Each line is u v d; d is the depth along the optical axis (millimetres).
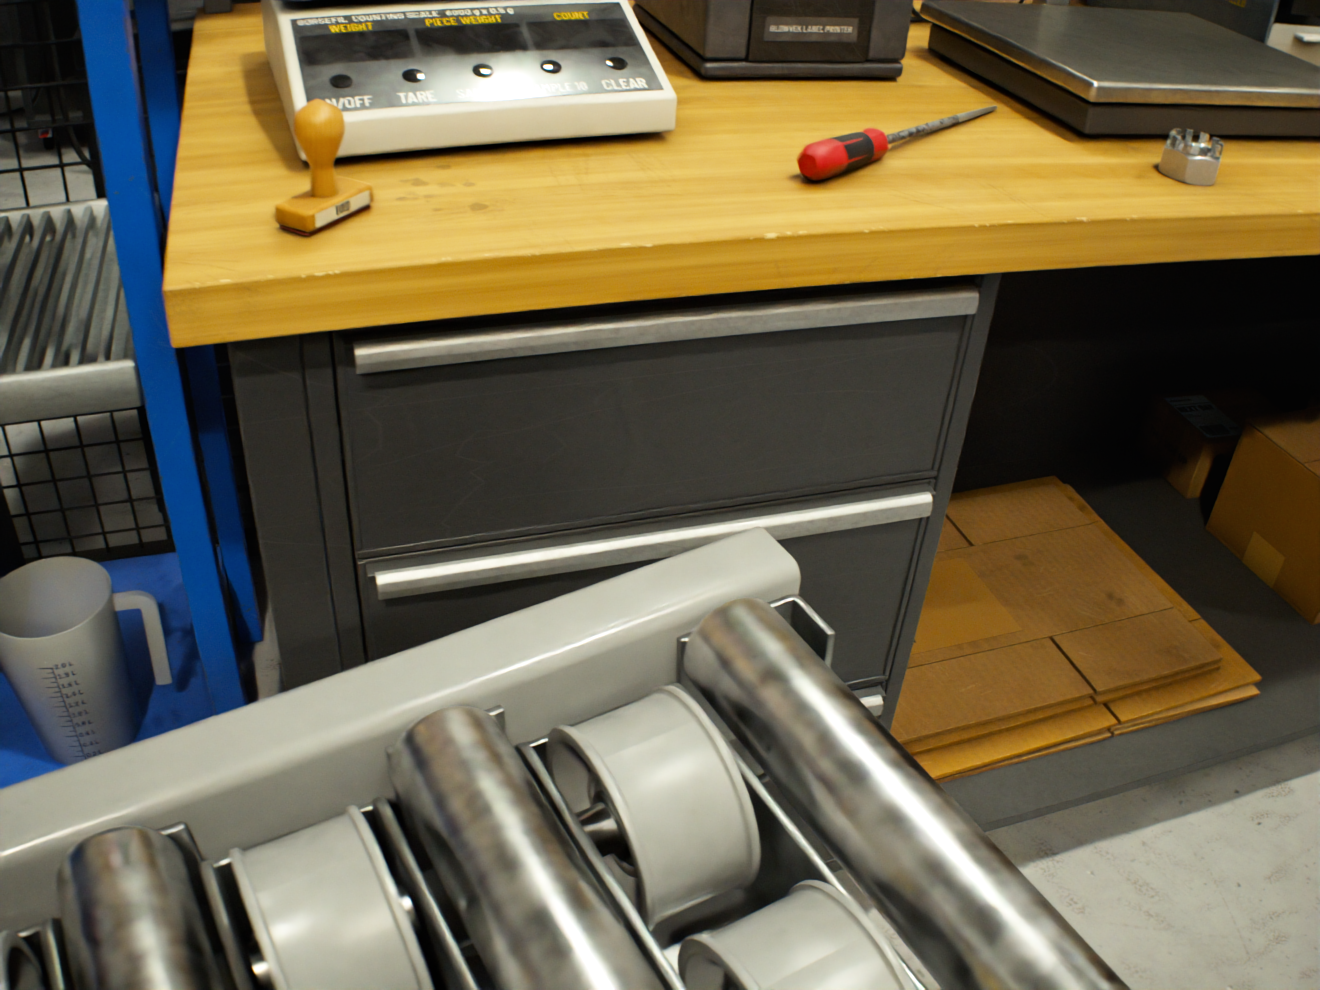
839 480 933
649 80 863
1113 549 1686
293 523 800
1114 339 1859
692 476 885
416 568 838
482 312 710
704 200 782
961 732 1381
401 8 863
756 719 556
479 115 814
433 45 842
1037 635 1520
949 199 816
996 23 1079
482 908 465
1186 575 1709
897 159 881
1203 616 1631
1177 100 954
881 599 1029
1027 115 1015
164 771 514
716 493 902
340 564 832
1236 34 1170
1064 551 1676
